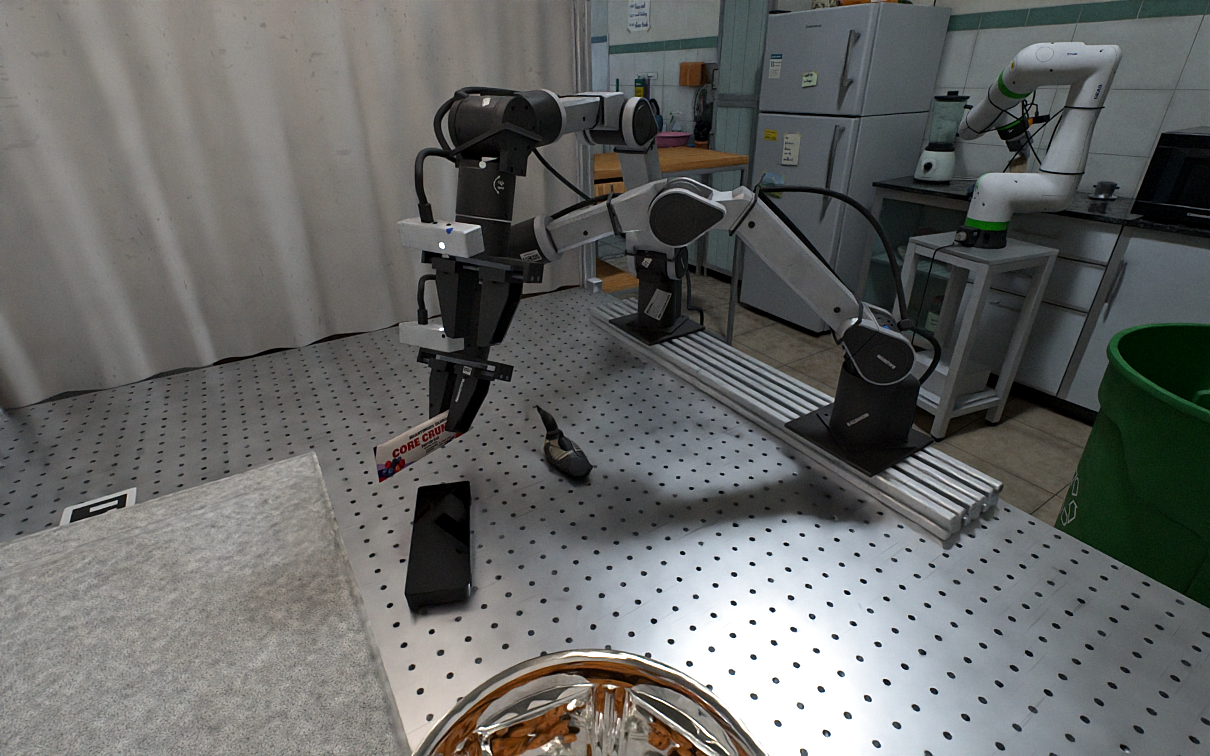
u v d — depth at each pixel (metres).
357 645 0.500
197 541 0.616
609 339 1.084
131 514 0.656
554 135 0.630
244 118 0.903
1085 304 2.228
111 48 0.803
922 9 2.624
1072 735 0.429
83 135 0.823
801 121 2.881
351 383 0.941
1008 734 0.430
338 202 1.023
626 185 0.887
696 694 0.324
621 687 0.349
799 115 2.888
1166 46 2.192
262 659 0.489
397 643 0.506
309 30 0.910
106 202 0.863
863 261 2.990
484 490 0.692
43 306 0.869
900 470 0.676
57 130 0.803
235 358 1.393
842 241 2.945
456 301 0.610
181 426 0.830
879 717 0.443
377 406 0.874
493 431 0.808
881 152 2.849
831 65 2.670
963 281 2.380
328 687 0.466
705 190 0.670
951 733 0.431
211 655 0.493
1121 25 2.283
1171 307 2.019
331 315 1.107
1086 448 1.338
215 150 0.913
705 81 4.227
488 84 1.086
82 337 0.895
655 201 0.611
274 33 0.897
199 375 0.974
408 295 1.153
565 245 0.678
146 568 0.583
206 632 0.514
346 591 0.553
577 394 0.898
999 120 2.241
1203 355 1.366
